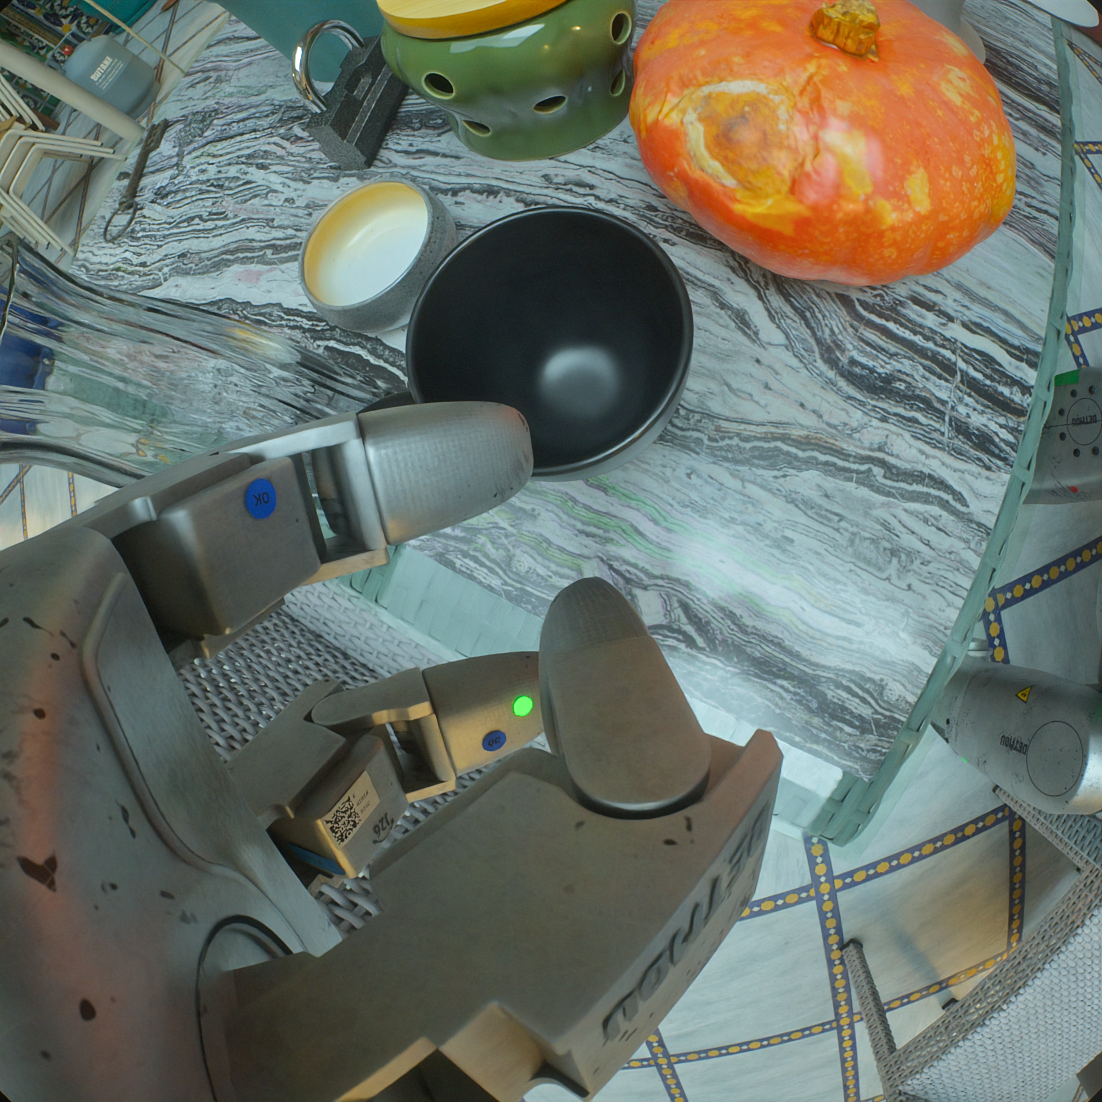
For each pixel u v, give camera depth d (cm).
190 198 32.5
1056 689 28.2
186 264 32.0
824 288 22.6
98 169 151.4
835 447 22.6
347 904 30.8
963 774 84.2
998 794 79.9
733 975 94.1
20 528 153.3
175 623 7.4
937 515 21.5
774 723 23.3
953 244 15.7
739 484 23.7
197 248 31.8
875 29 11.5
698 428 24.1
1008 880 79.5
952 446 21.2
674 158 17.5
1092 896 42.1
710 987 95.2
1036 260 19.4
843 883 89.5
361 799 9.6
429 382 18.8
